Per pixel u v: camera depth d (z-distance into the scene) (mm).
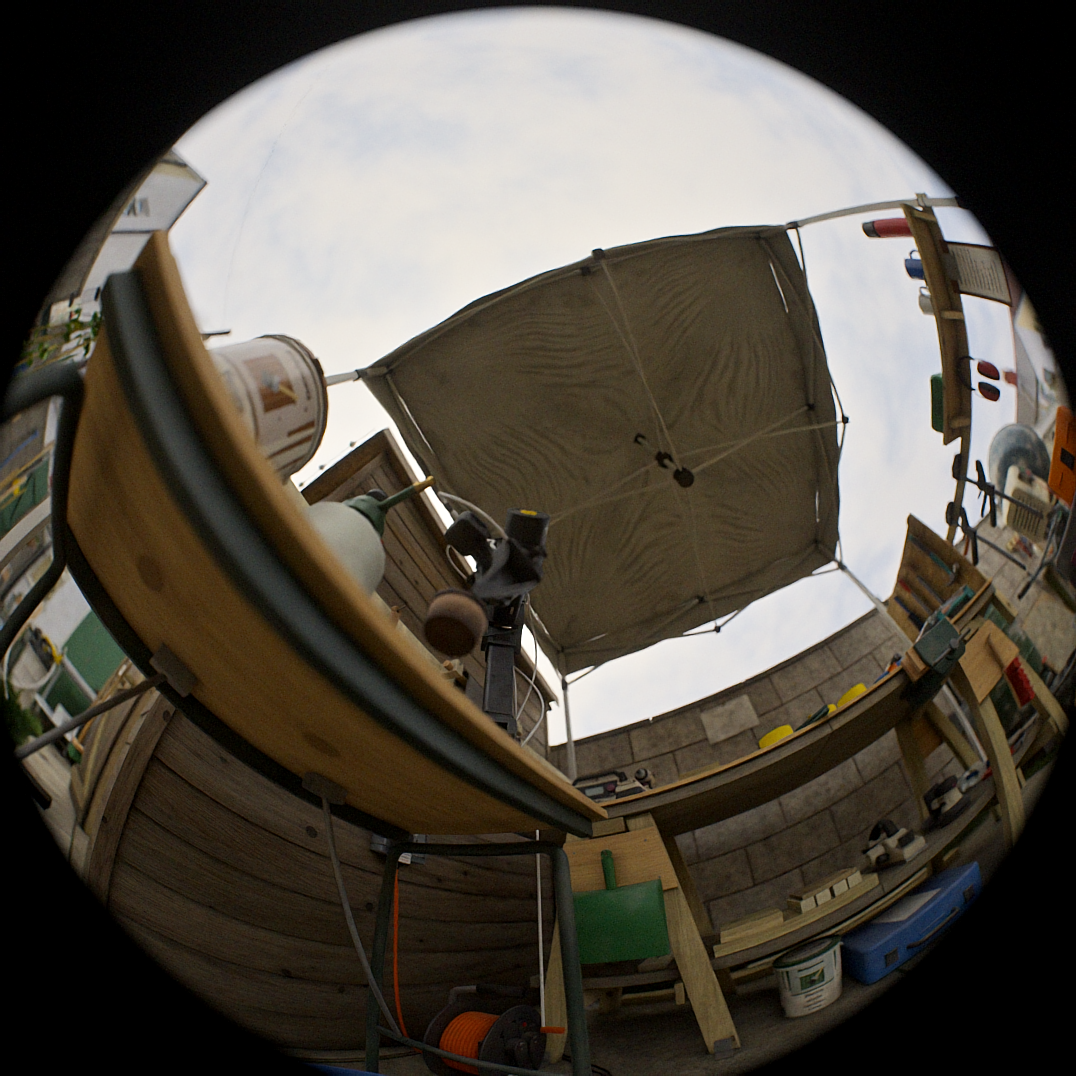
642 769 1144
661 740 1720
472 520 455
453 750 236
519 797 286
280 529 154
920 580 868
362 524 339
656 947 382
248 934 184
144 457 117
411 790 348
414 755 287
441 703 234
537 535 485
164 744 299
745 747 1433
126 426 102
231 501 134
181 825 239
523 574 398
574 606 2230
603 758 1793
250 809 403
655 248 970
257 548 145
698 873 1024
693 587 2115
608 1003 456
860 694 611
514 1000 504
